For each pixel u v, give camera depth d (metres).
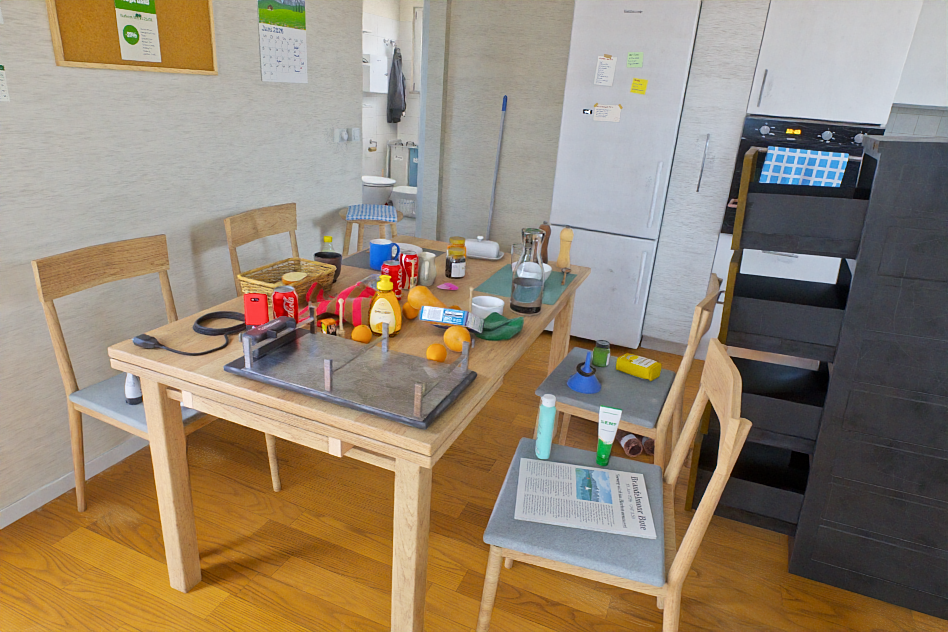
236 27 2.306
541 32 3.722
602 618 1.685
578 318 3.480
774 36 2.777
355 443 1.186
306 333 1.489
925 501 1.662
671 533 1.396
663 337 3.413
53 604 1.599
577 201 3.273
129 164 2.005
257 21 2.398
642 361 2.098
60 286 1.704
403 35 6.651
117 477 2.103
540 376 3.086
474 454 2.390
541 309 1.846
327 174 3.021
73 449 1.832
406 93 6.846
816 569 1.856
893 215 1.501
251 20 2.368
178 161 2.182
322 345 1.425
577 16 2.990
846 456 1.717
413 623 1.341
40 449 1.914
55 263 1.677
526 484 1.477
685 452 1.537
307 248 2.989
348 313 1.609
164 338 1.458
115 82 1.904
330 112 2.944
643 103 2.996
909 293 1.534
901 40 2.606
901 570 1.741
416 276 1.915
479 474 2.269
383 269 1.764
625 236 3.243
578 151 3.190
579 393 1.963
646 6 2.861
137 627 1.552
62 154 1.796
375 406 1.177
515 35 3.787
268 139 2.585
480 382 1.361
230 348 1.433
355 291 1.673
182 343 1.440
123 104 1.943
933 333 1.536
